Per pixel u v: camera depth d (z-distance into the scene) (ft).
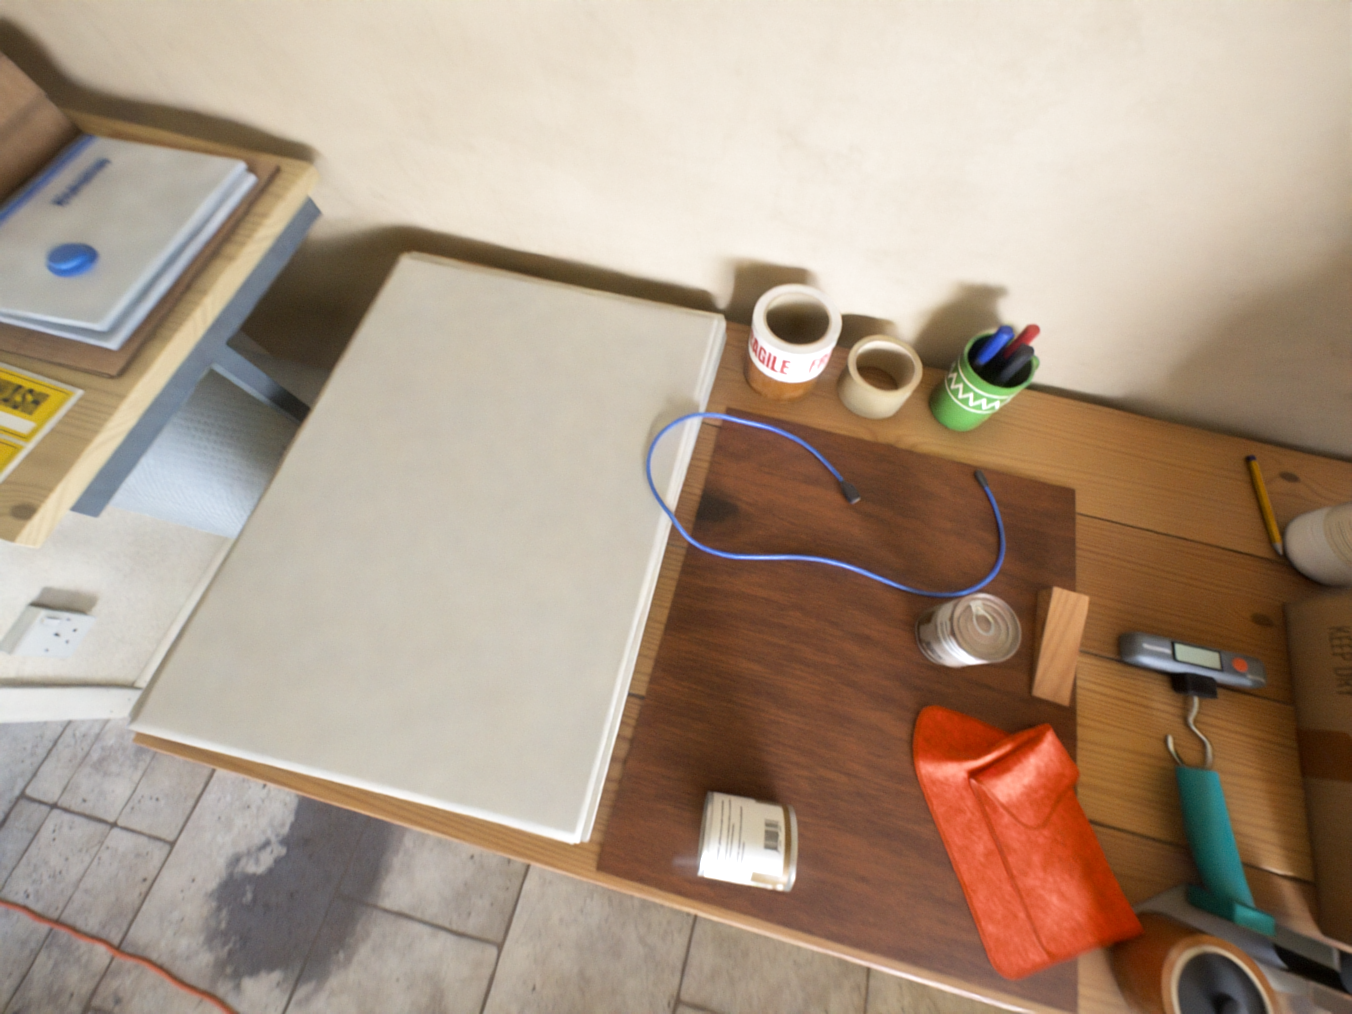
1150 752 1.626
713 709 1.623
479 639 1.578
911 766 1.582
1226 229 1.425
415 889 3.554
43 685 3.030
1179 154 1.294
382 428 1.826
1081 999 1.397
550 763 1.462
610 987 3.396
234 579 1.620
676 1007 3.374
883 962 1.412
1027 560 1.833
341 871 3.577
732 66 1.365
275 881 3.544
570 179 1.812
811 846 1.498
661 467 1.805
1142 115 1.241
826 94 1.369
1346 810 1.485
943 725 1.620
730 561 1.797
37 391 1.508
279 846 3.617
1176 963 1.290
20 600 2.845
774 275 1.977
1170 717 1.665
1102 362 1.963
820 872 1.476
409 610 1.602
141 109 2.013
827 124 1.436
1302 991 1.413
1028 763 1.525
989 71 1.237
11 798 3.669
